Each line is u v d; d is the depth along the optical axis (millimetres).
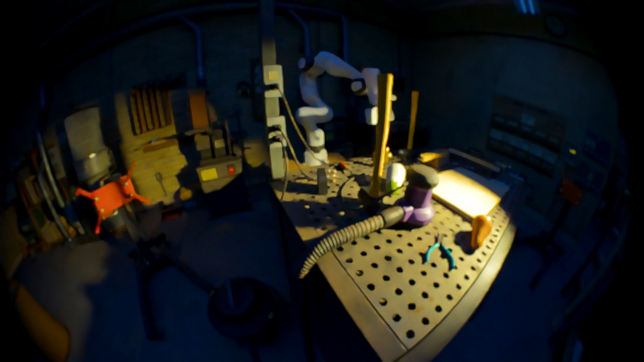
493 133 1817
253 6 1431
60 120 866
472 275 276
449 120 2535
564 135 697
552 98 731
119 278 1002
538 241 897
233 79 1926
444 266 319
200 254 1428
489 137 1879
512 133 1512
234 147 1675
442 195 548
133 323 703
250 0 1372
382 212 424
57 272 657
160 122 1745
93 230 1355
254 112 2192
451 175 694
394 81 2509
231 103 2049
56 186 910
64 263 822
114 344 487
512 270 894
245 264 1364
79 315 483
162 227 1732
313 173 793
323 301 401
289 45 1983
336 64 867
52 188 841
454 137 2534
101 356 342
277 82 549
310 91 1053
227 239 1622
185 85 1693
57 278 599
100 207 680
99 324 545
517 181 794
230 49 1736
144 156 1798
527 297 605
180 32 1365
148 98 1548
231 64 1830
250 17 1620
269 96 559
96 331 479
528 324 423
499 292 788
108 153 1296
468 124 2210
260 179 2627
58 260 797
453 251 350
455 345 610
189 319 875
